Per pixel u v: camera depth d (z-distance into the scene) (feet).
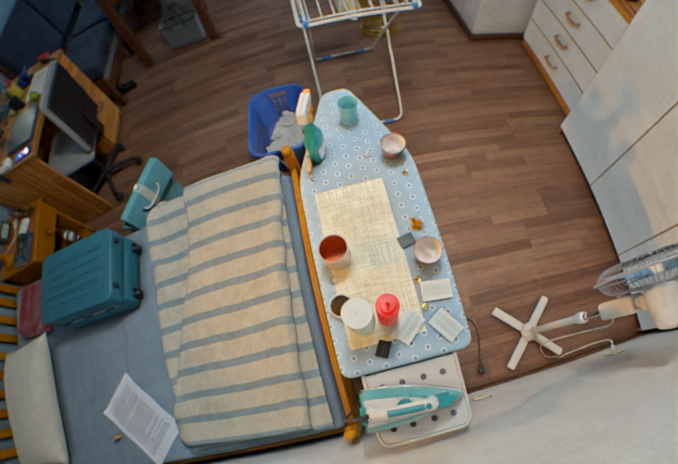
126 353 4.294
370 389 2.769
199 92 6.460
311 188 3.023
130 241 4.231
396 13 3.920
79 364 4.264
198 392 3.900
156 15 6.986
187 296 4.042
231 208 4.182
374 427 2.593
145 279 4.424
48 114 3.440
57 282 3.693
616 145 4.728
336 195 3.006
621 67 3.842
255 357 3.951
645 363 3.247
